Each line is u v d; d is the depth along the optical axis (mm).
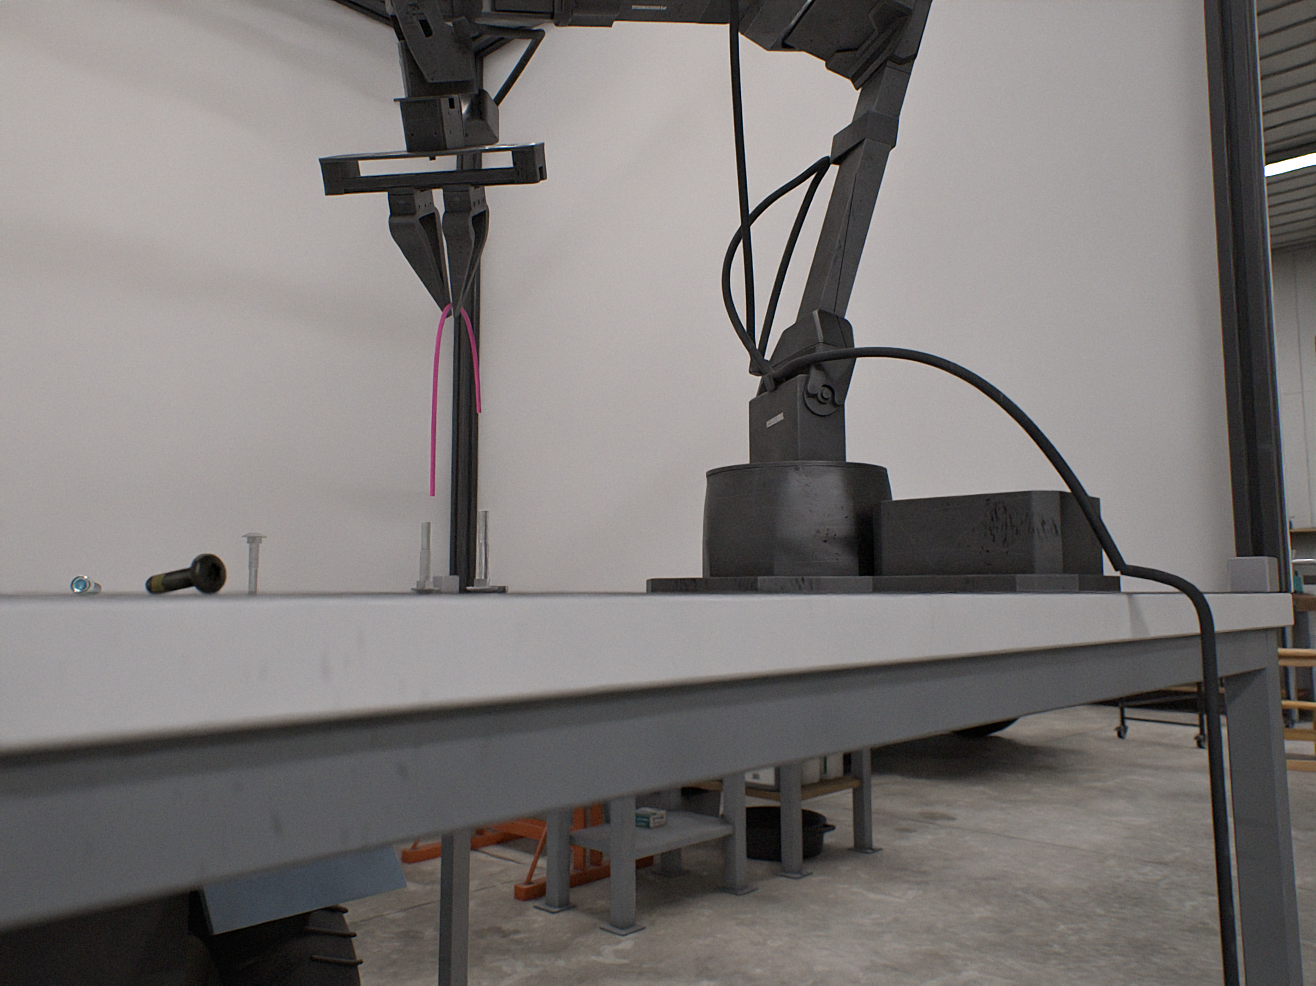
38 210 1177
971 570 560
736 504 648
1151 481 878
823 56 778
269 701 201
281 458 1365
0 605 170
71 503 1178
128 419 1229
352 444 1443
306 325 1406
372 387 1473
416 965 2502
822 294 691
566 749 268
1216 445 845
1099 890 3127
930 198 1048
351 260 1464
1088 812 4230
